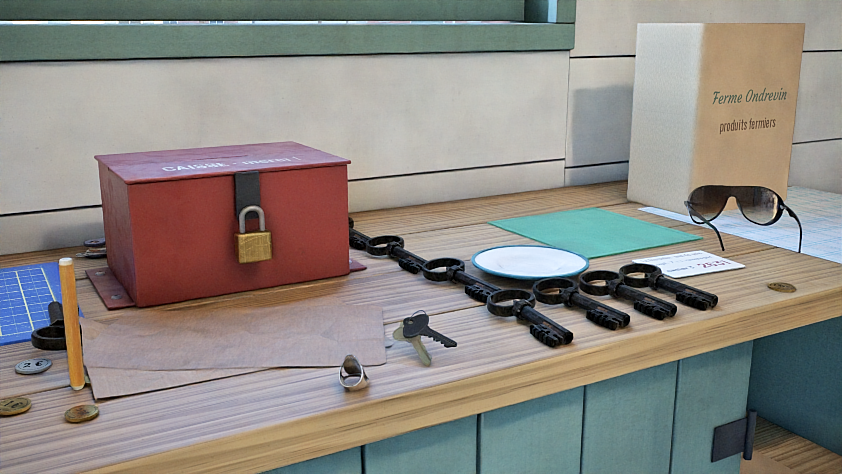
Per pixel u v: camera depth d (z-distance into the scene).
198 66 1.045
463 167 1.274
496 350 0.692
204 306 0.798
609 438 0.769
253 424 0.565
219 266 0.819
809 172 1.695
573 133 1.367
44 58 0.946
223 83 1.065
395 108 1.195
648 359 0.736
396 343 0.707
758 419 1.437
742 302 0.811
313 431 0.580
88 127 0.996
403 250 0.942
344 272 0.890
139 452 0.528
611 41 1.367
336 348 0.690
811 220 1.141
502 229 1.095
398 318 0.766
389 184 1.217
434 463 0.673
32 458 0.521
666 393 0.795
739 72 1.151
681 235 1.055
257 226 0.830
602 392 0.752
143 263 0.782
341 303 0.801
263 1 1.133
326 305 0.794
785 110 1.216
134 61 1.006
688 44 1.128
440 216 1.167
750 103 1.175
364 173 1.192
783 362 1.392
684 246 1.012
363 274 0.900
